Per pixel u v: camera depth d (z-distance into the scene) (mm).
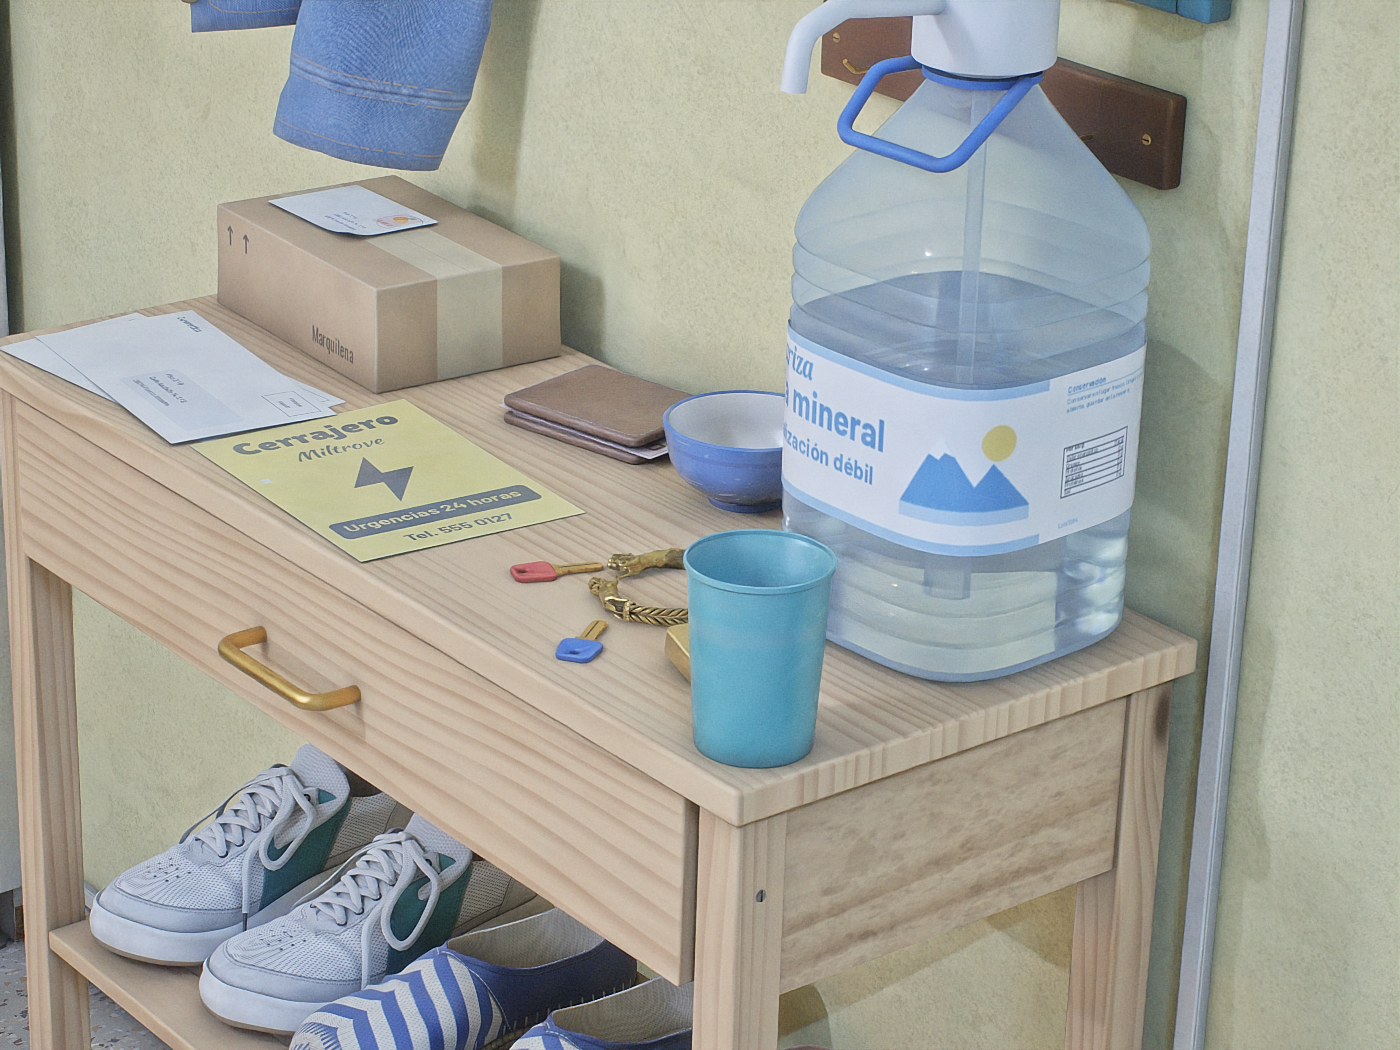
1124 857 1926
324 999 2273
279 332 2291
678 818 1757
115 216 2787
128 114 2734
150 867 2378
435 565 1952
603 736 1783
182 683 2869
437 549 1973
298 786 2411
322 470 2078
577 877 1843
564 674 1823
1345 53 1737
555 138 2287
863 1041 2234
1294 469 1826
